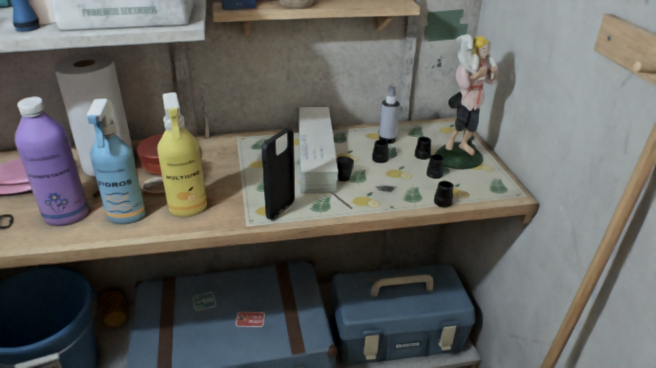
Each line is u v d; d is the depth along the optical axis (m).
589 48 0.842
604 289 0.859
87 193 1.023
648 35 0.695
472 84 1.047
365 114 1.303
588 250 0.894
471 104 1.066
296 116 1.270
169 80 1.158
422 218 0.993
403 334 1.289
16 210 0.971
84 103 0.979
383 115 1.174
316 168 1.021
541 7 0.963
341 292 1.330
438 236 1.592
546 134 0.990
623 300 0.814
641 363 0.783
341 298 1.312
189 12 0.849
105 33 0.797
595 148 0.852
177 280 1.351
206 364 1.136
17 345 1.282
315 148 1.087
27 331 1.308
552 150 0.975
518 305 1.153
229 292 1.321
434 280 1.373
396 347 1.313
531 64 1.017
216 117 1.231
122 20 0.810
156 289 1.322
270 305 1.287
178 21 0.825
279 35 1.149
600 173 0.846
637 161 0.760
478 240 1.330
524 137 1.069
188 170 0.914
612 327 0.845
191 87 1.178
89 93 0.971
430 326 1.287
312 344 1.190
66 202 0.913
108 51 1.096
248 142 1.206
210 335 1.204
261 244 1.477
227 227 0.944
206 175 1.086
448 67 1.272
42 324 1.334
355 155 1.167
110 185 0.893
